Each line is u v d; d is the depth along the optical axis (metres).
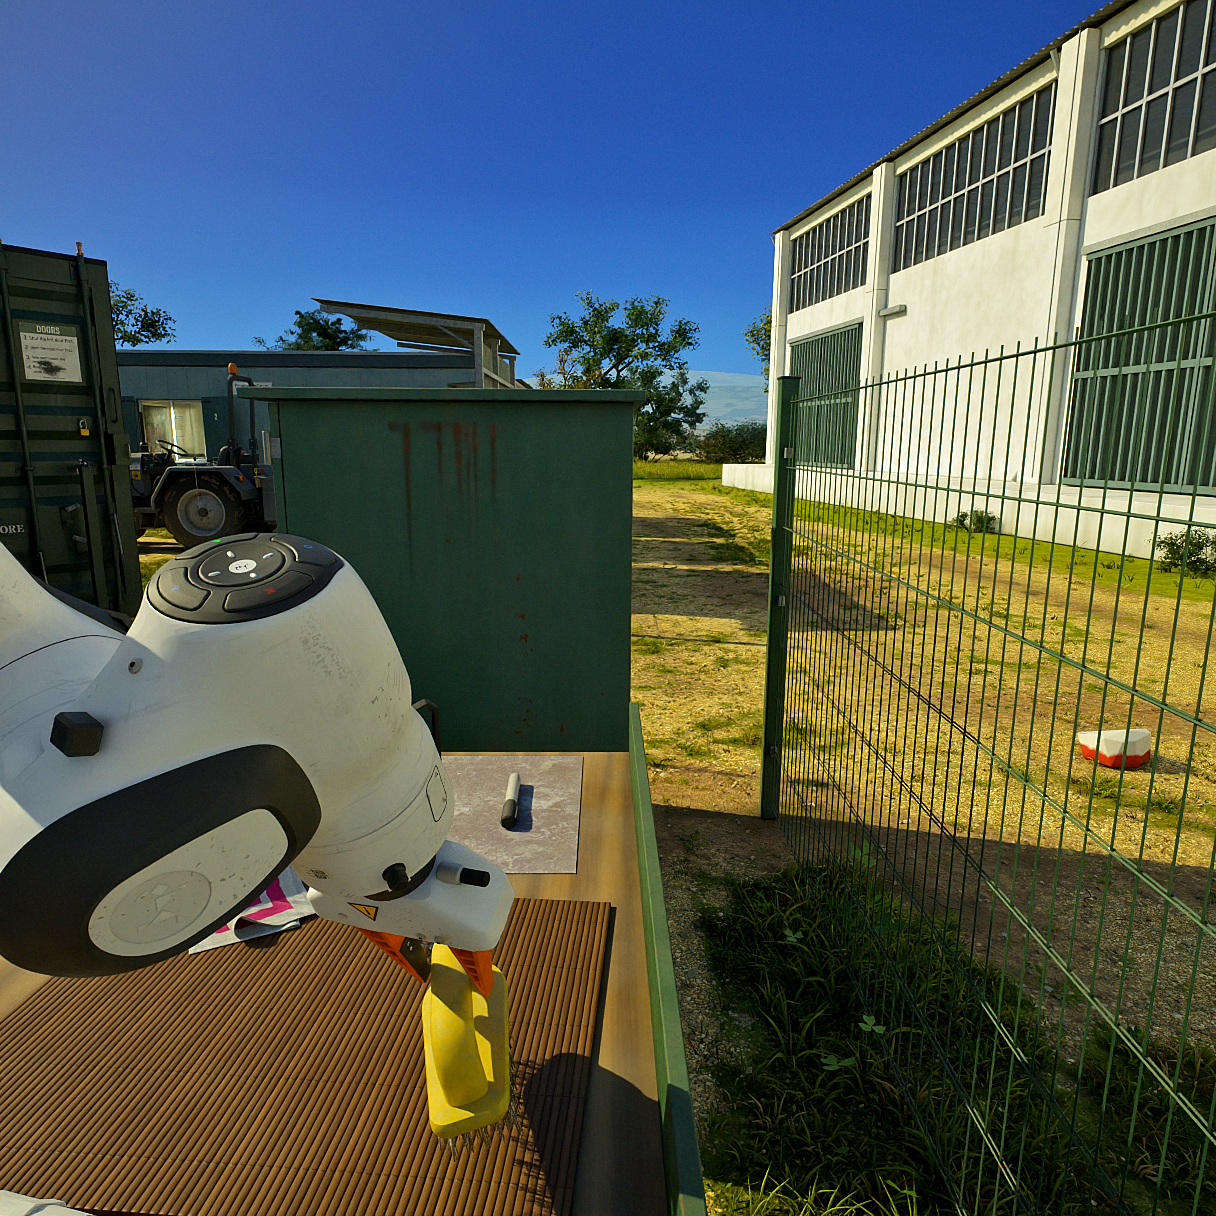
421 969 0.547
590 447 1.462
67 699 0.314
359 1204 0.497
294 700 0.309
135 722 0.285
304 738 0.320
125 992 0.686
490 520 1.486
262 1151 0.534
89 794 0.277
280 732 0.312
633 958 0.743
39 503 5.011
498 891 0.460
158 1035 0.637
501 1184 0.511
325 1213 0.491
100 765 0.280
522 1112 0.566
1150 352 0.901
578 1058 0.616
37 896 0.267
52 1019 0.653
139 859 0.275
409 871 0.397
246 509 9.699
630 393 1.415
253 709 0.301
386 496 1.474
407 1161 0.527
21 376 4.846
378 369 12.041
